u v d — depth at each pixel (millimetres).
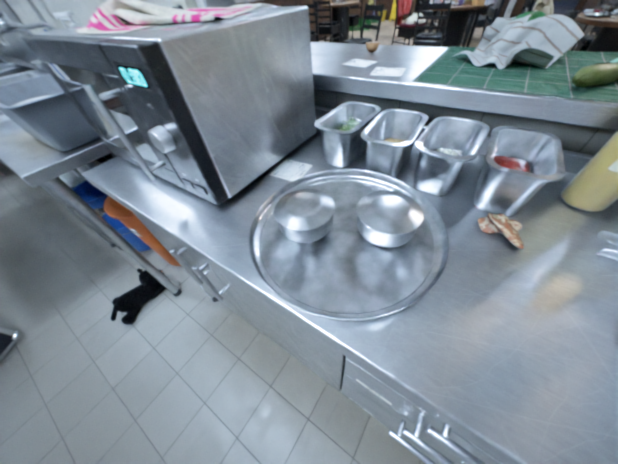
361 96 668
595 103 398
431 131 474
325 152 573
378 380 435
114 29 412
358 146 573
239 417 932
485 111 487
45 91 881
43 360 1134
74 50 391
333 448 852
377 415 707
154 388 1021
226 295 845
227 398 978
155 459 865
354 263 384
